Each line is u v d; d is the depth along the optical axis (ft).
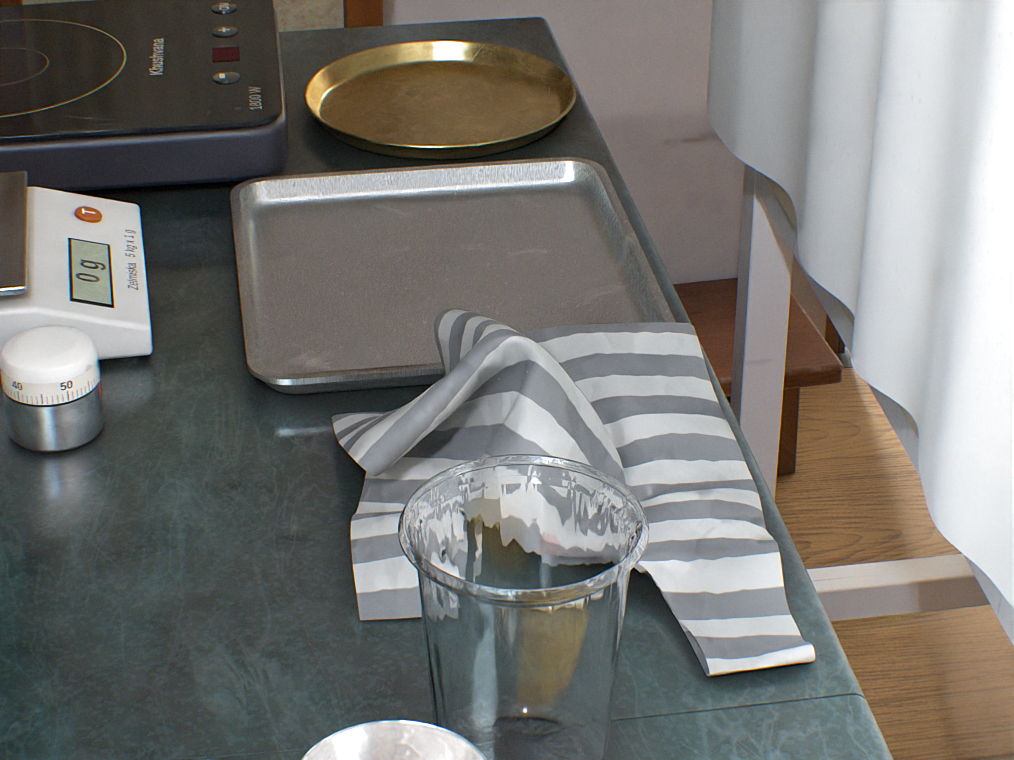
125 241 4.971
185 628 3.868
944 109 4.549
